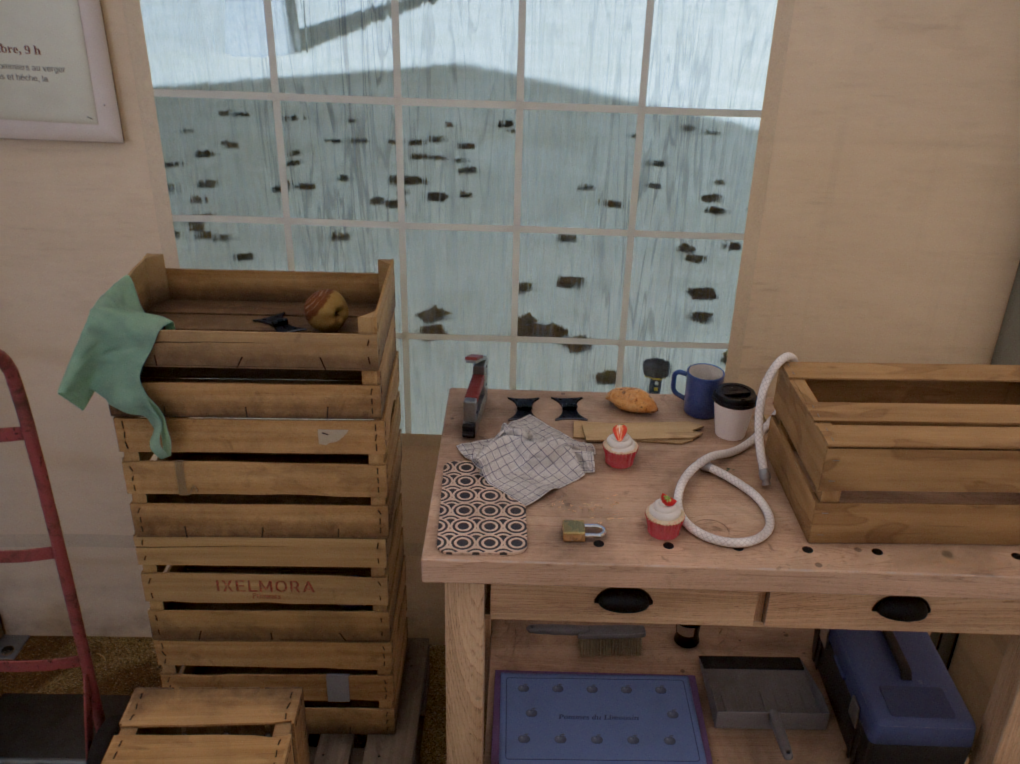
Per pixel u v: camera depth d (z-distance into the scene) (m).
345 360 1.733
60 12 1.859
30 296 2.156
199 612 1.995
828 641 2.152
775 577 1.598
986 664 2.297
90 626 2.592
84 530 2.454
